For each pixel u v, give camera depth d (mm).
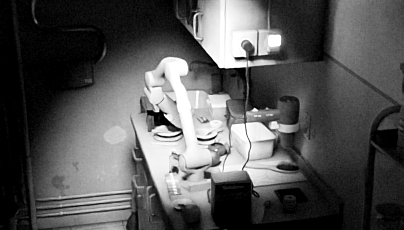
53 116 3963
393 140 1720
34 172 4050
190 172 2659
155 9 3882
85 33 3846
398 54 2013
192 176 2675
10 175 3958
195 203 2580
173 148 3052
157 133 3128
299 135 2879
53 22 3790
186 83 4064
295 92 2886
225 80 3988
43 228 4178
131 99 4026
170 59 2747
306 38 2528
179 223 2443
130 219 4148
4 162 3993
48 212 4151
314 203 2574
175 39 3963
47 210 4145
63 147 4036
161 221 2805
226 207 2435
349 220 2447
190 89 4045
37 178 4066
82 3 3789
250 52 2465
